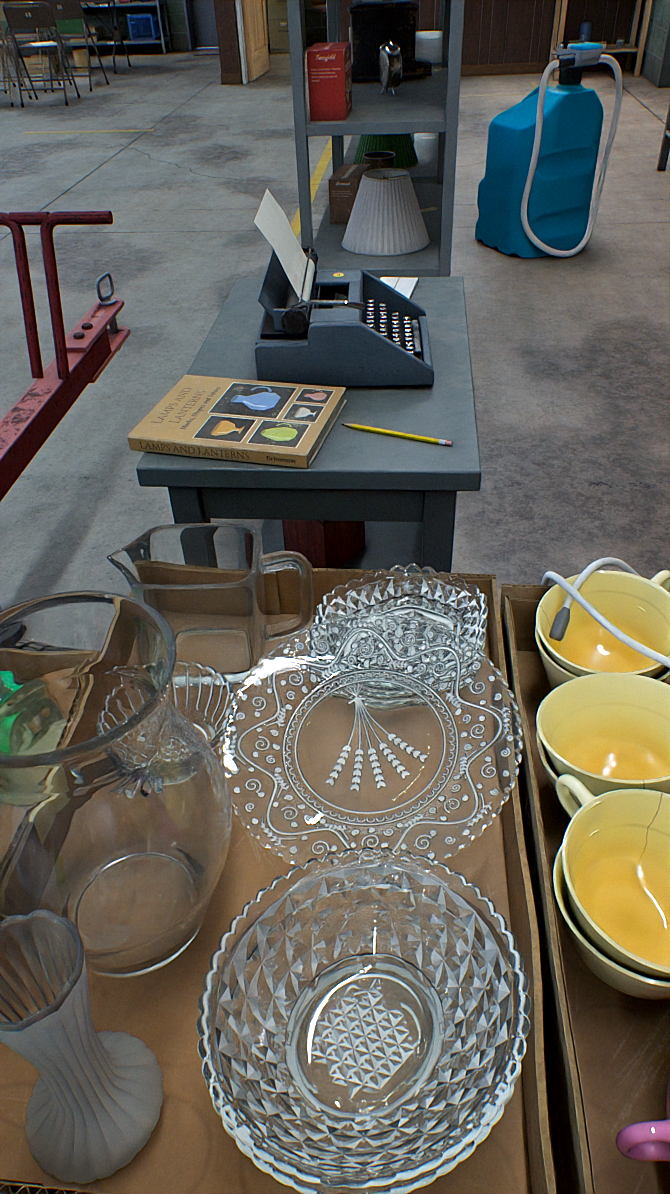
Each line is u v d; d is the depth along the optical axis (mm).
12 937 479
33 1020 454
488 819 542
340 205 2818
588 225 3988
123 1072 431
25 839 491
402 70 2769
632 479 2357
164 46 11024
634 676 532
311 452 1145
